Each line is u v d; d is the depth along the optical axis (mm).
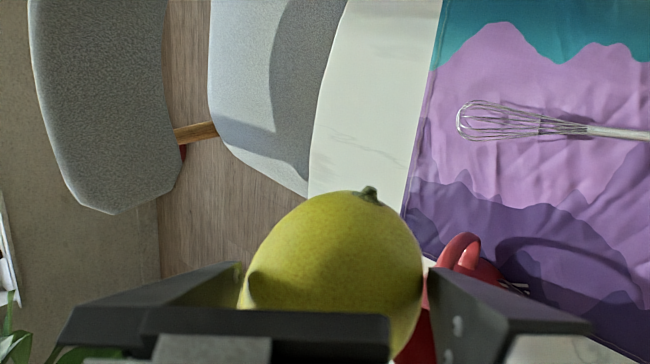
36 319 2004
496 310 118
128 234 2221
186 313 105
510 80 390
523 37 375
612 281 390
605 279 393
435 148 449
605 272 391
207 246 2116
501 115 403
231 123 1040
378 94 470
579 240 396
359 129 496
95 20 792
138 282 2376
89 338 105
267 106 953
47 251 1933
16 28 1566
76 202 1956
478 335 130
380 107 473
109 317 110
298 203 1686
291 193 1692
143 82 906
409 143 465
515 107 394
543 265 421
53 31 760
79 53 807
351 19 462
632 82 341
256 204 1826
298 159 950
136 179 904
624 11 331
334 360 105
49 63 784
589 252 394
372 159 498
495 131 410
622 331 397
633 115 346
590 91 358
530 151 398
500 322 113
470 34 398
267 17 885
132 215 2200
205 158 1931
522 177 408
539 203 406
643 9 324
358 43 466
